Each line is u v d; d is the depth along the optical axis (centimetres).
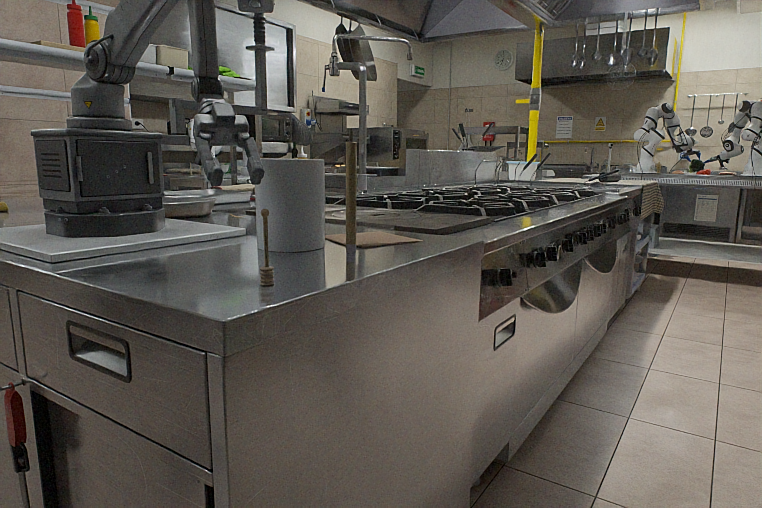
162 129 461.2
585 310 246.9
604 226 237.4
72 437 90.9
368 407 87.8
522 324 168.2
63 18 313.0
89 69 104.7
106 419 77.9
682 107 661.8
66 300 79.3
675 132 670.0
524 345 172.5
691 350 298.3
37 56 190.6
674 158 674.8
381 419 91.8
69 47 201.1
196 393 64.2
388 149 638.1
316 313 73.0
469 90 814.3
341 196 218.6
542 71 647.5
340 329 78.7
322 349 75.6
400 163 298.6
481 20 460.7
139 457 79.2
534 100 448.4
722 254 472.7
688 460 188.7
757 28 610.0
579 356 247.7
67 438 92.1
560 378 220.6
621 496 168.0
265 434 67.7
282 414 70.0
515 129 478.0
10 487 104.9
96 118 106.5
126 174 110.7
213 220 148.7
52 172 106.2
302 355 72.1
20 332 90.3
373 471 91.5
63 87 317.3
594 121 721.2
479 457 146.4
